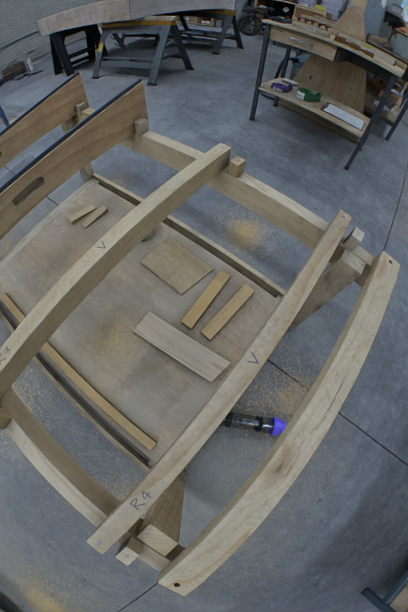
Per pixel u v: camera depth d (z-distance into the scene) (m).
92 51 2.246
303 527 0.786
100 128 0.604
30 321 0.431
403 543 0.689
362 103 1.284
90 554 0.724
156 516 0.415
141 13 1.269
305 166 1.447
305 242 0.667
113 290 0.925
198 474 0.873
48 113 0.687
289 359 1.030
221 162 0.616
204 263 0.957
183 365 0.839
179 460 0.361
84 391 0.781
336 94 1.363
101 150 0.668
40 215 1.278
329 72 1.232
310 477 0.863
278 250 1.207
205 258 0.975
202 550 0.326
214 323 0.868
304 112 1.682
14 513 0.755
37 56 2.876
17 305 0.899
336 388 0.425
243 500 0.360
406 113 2.162
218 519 0.360
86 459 0.876
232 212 1.281
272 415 0.953
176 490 0.623
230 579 0.703
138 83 0.577
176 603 0.647
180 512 0.500
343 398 0.418
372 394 0.975
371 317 0.473
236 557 0.745
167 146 0.694
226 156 0.614
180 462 0.360
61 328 0.872
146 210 0.518
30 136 0.698
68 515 0.785
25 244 1.012
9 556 0.654
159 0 1.219
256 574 0.709
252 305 0.914
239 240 1.220
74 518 0.782
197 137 1.517
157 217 0.555
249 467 0.883
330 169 1.455
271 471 0.377
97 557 0.722
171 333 0.856
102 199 1.080
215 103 1.715
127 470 0.870
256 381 0.998
